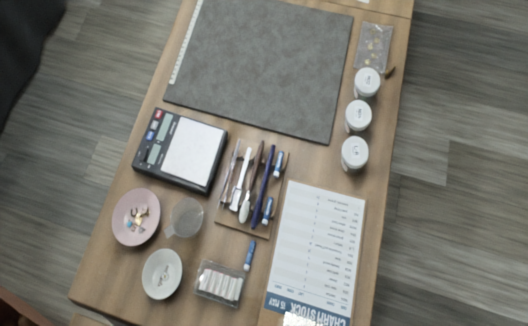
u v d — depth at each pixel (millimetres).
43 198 1900
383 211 815
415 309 1634
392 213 1780
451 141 1889
